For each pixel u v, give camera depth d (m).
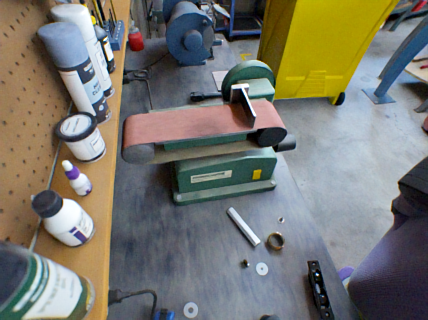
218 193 0.725
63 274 0.251
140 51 1.326
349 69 2.073
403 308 0.452
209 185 0.713
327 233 1.599
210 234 0.675
